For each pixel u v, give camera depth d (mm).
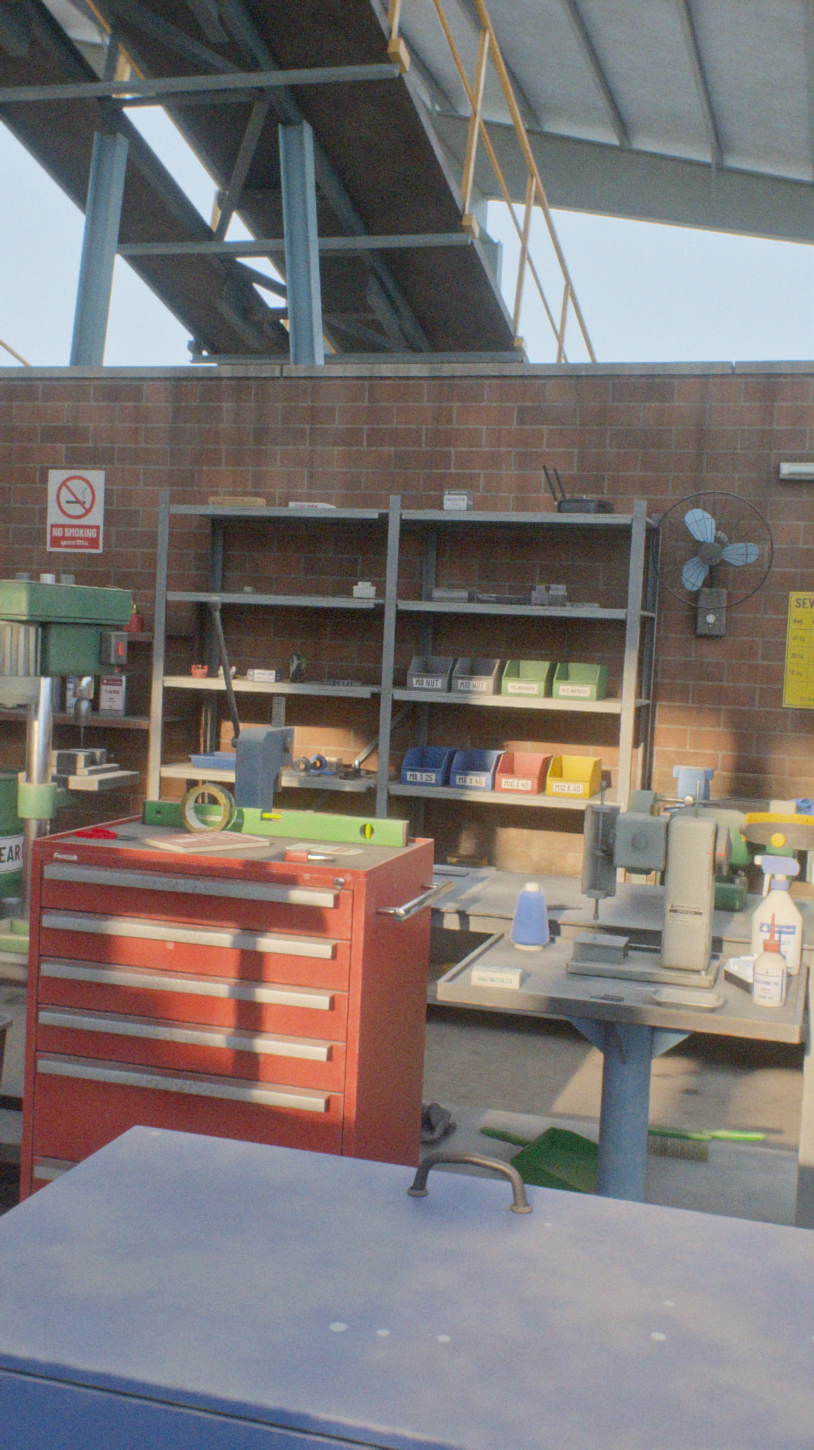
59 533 6021
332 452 5672
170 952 2698
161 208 7413
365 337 8393
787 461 5192
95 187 6646
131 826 3077
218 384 5793
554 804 4966
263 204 7546
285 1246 1224
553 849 5500
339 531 5680
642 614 4986
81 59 6266
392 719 5632
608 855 2736
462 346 8581
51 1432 1025
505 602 5237
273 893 2597
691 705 5329
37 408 6025
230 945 2626
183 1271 1169
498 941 2928
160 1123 2720
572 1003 2447
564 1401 998
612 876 2736
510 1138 3246
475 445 5510
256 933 2646
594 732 5435
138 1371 1011
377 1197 1339
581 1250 1244
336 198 6929
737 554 5035
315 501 5702
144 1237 1230
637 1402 1001
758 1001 2504
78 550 6000
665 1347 1081
